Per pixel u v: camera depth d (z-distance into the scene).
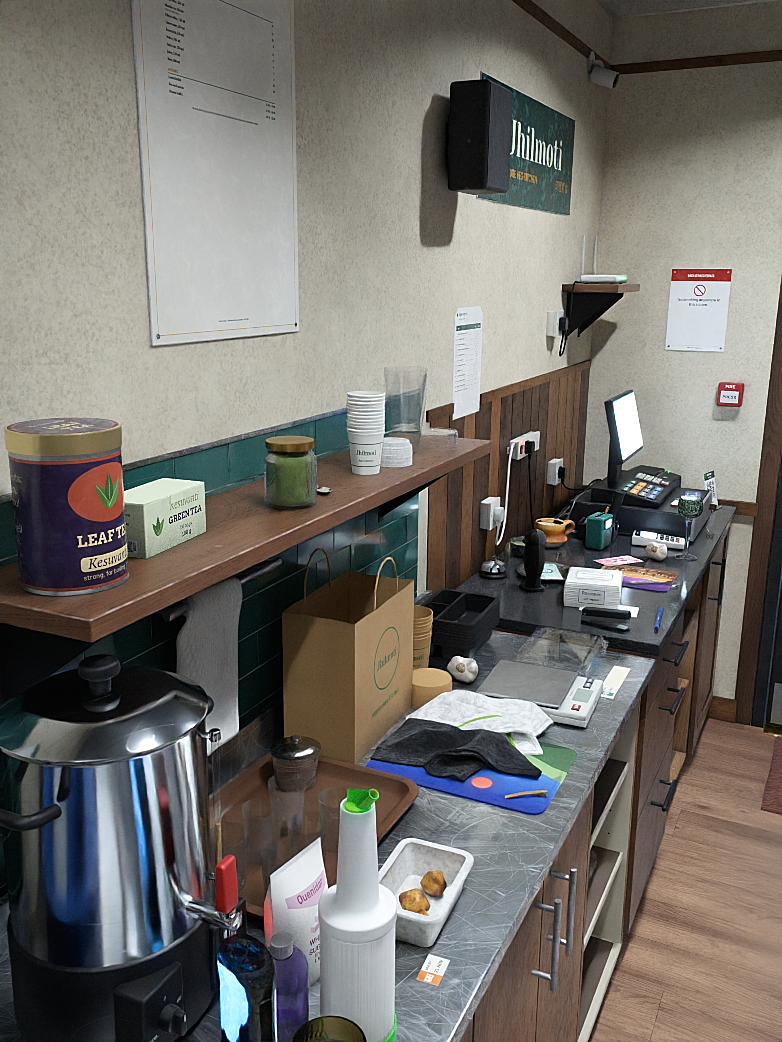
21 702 1.089
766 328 3.570
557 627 2.429
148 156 1.393
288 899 1.197
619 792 2.384
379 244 2.090
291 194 1.744
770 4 3.341
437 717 1.938
